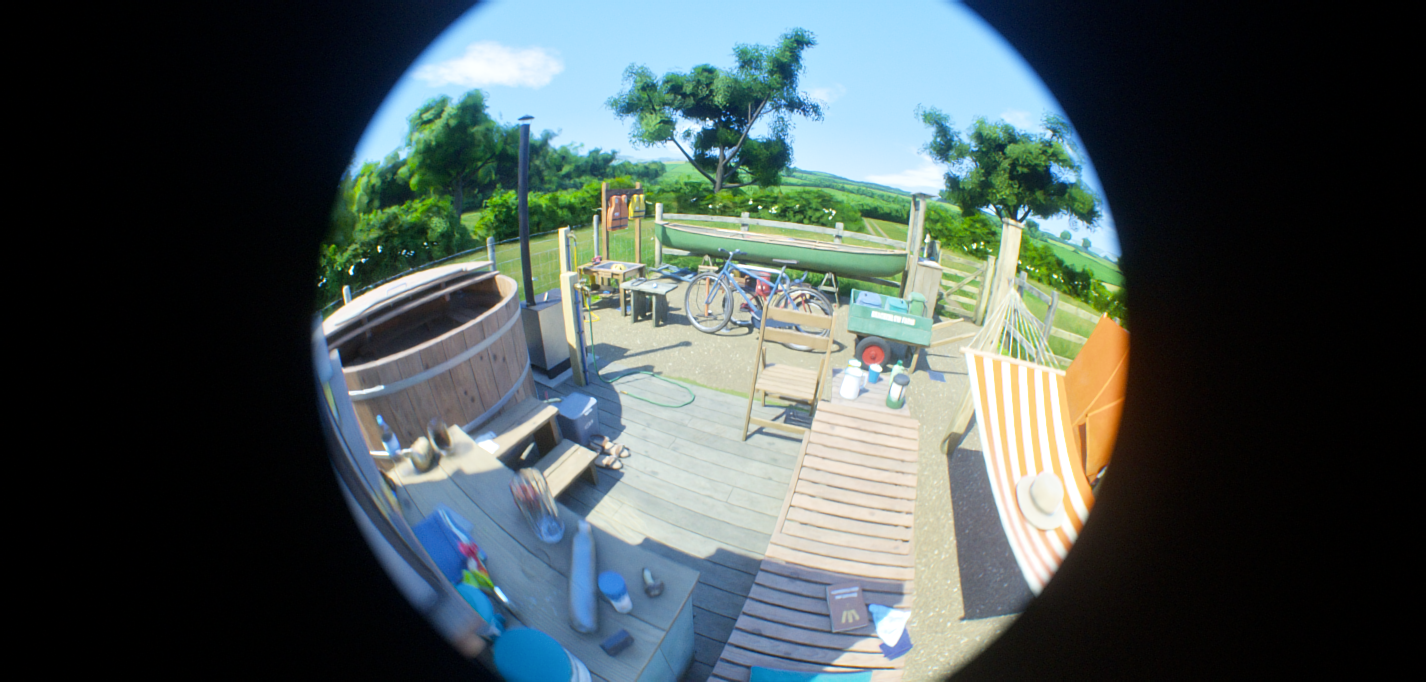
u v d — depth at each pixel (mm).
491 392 1496
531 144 44488
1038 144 8444
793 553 1074
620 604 400
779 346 3539
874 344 2973
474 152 13725
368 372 845
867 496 1239
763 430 2270
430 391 1124
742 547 1410
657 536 1442
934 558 1206
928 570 1147
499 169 44836
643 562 525
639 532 1456
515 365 1745
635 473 1833
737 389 2750
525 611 364
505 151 16519
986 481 1631
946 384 2860
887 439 1443
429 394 1121
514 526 537
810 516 1210
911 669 655
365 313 1152
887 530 1100
